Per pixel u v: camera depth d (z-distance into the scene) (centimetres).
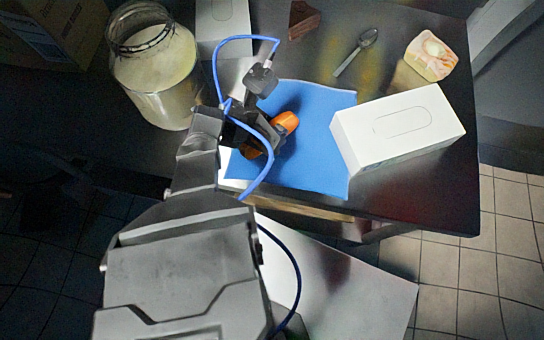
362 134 57.9
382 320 52.8
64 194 132.6
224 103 47.7
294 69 71.1
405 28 76.4
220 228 18.7
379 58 72.6
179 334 14.7
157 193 125.3
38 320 128.1
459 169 62.7
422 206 59.7
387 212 59.2
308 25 73.6
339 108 67.3
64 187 147.3
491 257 140.3
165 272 17.1
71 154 63.8
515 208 149.2
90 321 128.1
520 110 127.2
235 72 70.6
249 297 15.6
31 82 69.3
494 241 143.1
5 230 141.7
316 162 62.7
